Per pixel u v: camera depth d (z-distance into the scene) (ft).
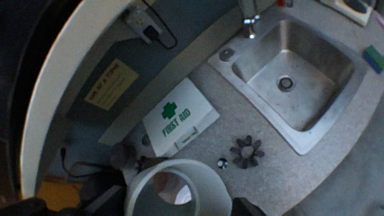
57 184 1.870
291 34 1.592
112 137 2.043
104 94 1.515
